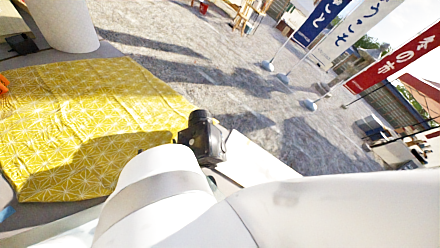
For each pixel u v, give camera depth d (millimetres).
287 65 4186
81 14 271
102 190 196
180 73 1387
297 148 1692
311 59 9499
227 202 69
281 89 2624
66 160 201
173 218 52
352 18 1868
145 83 370
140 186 64
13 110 190
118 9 1486
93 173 211
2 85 182
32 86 225
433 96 2588
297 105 2586
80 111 251
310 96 3450
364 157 2918
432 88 2692
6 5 253
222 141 282
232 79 1871
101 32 1160
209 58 1885
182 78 1378
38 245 103
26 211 148
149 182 67
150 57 1310
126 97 319
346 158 2338
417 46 1601
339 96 6225
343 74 3847
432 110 3722
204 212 61
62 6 233
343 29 1993
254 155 419
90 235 157
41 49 271
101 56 347
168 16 2028
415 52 1657
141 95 343
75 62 298
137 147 270
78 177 197
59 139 210
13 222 135
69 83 267
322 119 2889
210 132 247
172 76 1301
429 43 1537
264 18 9783
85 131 238
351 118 4677
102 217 57
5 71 210
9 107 190
